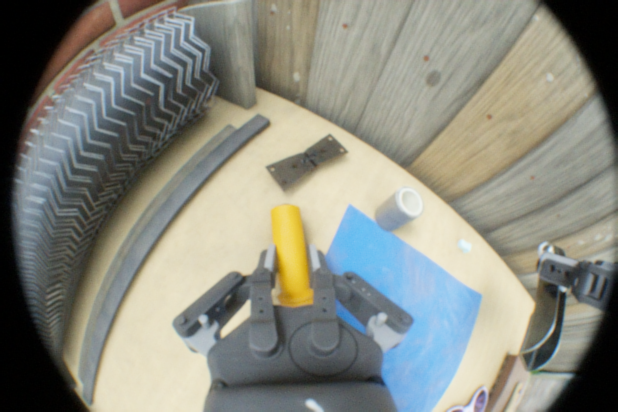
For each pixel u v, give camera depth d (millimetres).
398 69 150
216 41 146
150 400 71
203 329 70
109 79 58
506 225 194
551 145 74
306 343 67
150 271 144
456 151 183
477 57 87
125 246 144
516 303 197
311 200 208
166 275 148
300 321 81
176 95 130
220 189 195
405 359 152
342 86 212
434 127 186
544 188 109
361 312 102
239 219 187
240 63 169
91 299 97
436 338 164
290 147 231
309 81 226
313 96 248
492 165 160
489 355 153
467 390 127
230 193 195
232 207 190
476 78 106
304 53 196
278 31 173
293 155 209
